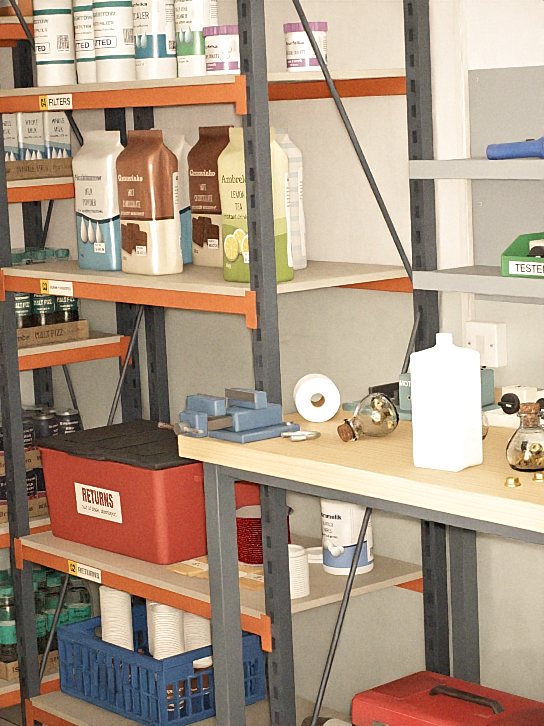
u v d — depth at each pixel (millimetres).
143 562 3873
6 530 4269
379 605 3900
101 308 4610
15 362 4112
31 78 4685
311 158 3887
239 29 3282
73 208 4653
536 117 3347
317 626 4079
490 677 3656
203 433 2971
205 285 3465
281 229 3434
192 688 4117
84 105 3719
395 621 3865
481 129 3461
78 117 4581
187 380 4354
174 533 3835
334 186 3840
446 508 2647
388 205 3715
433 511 2721
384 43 3662
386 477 2743
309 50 3456
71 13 3970
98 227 3855
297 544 3970
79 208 3900
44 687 4379
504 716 3129
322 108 3838
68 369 4773
